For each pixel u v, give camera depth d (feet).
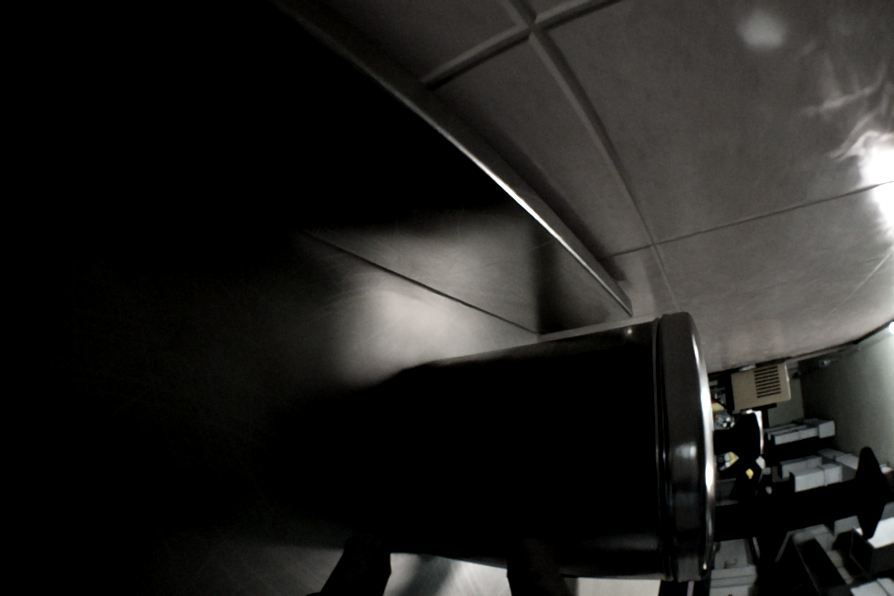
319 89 0.329
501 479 0.473
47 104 0.224
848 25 0.237
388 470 0.588
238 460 0.428
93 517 0.239
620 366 0.466
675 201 0.688
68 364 0.267
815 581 5.648
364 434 0.622
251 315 0.500
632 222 0.772
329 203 0.525
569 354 0.544
